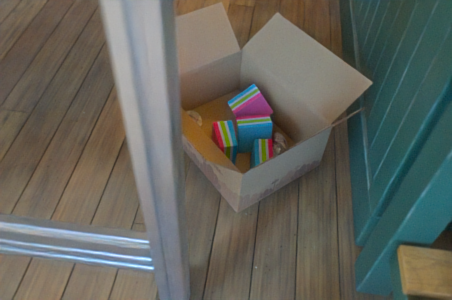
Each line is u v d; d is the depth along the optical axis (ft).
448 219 1.933
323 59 3.103
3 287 2.545
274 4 4.733
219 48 3.353
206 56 3.304
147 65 1.076
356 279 2.634
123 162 3.200
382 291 2.566
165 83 1.115
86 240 2.005
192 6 4.633
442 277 1.975
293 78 3.155
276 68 3.242
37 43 4.092
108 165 3.173
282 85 3.197
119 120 3.477
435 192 1.801
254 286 2.617
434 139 1.775
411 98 2.224
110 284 2.586
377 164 2.661
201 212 2.944
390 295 2.618
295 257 2.756
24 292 2.531
